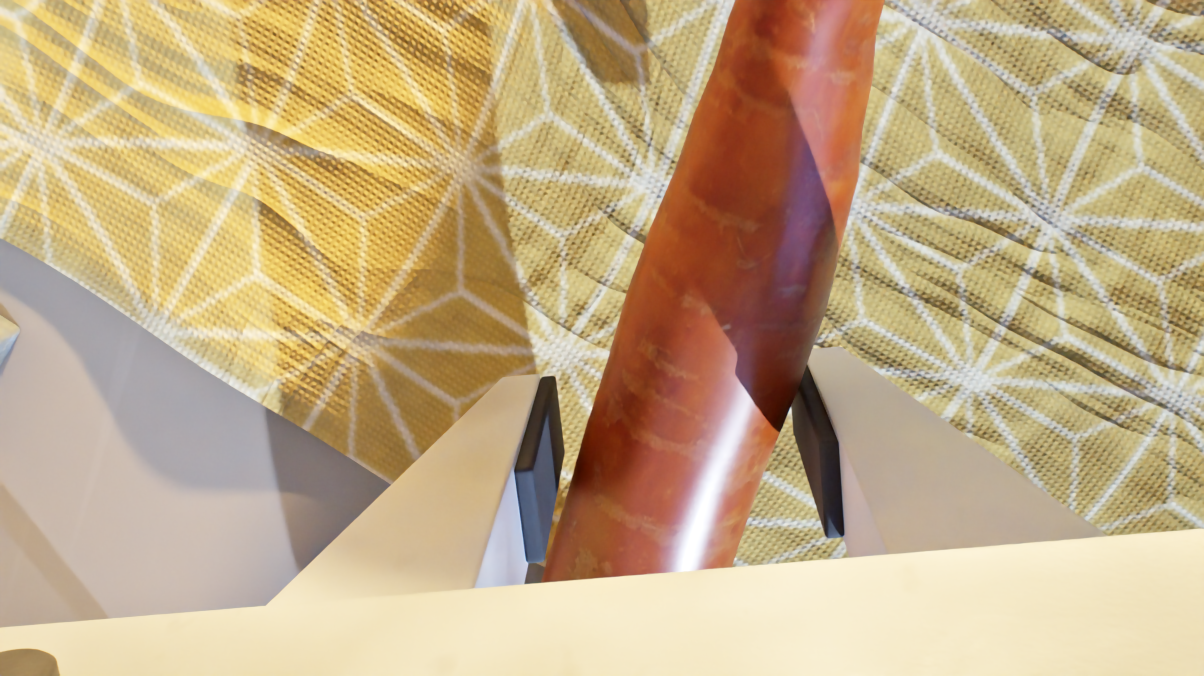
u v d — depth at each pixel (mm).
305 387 182
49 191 176
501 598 74
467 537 112
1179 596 66
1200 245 172
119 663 71
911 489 113
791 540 186
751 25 122
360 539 115
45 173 175
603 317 178
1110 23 164
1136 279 174
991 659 62
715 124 126
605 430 143
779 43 120
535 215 174
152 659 71
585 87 169
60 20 169
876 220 173
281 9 168
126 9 169
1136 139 169
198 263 177
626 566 146
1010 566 71
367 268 177
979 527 104
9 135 174
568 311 178
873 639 65
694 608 70
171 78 171
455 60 169
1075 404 179
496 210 174
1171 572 69
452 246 176
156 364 184
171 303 178
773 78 122
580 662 66
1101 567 70
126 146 173
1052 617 65
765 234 128
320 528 190
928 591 69
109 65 171
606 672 65
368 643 70
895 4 165
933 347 178
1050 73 167
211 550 192
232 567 192
